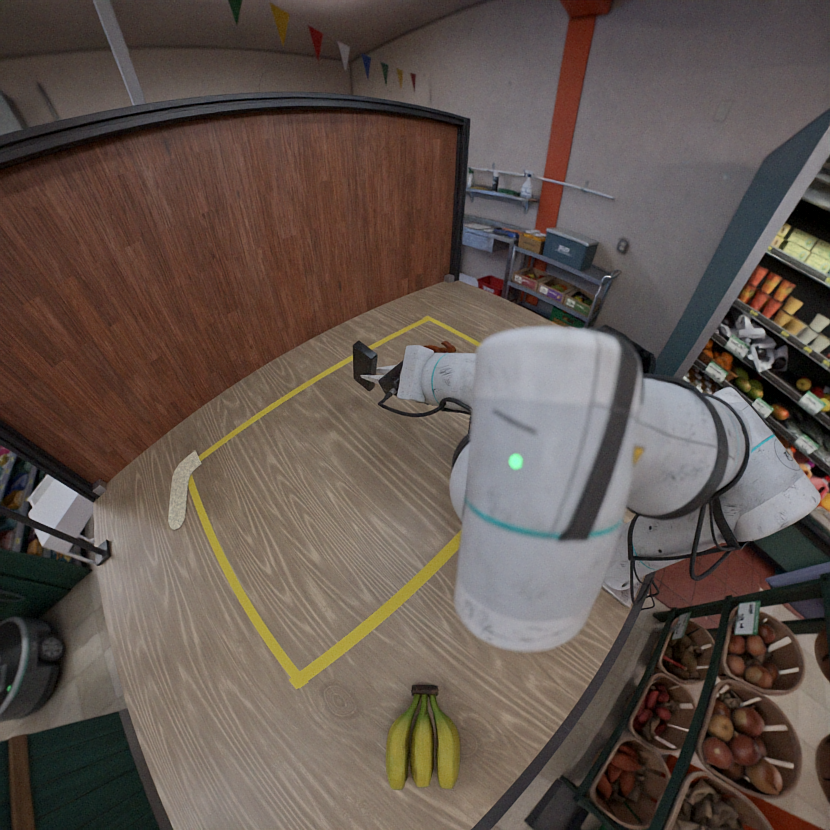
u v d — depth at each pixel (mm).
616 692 785
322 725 309
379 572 515
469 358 424
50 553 796
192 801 169
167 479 617
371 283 1047
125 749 389
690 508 129
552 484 109
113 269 365
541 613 114
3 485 666
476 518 141
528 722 309
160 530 520
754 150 538
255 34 896
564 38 732
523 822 460
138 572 439
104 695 600
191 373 706
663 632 827
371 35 1179
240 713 298
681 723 515
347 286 976
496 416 127
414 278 1193
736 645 455
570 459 106
